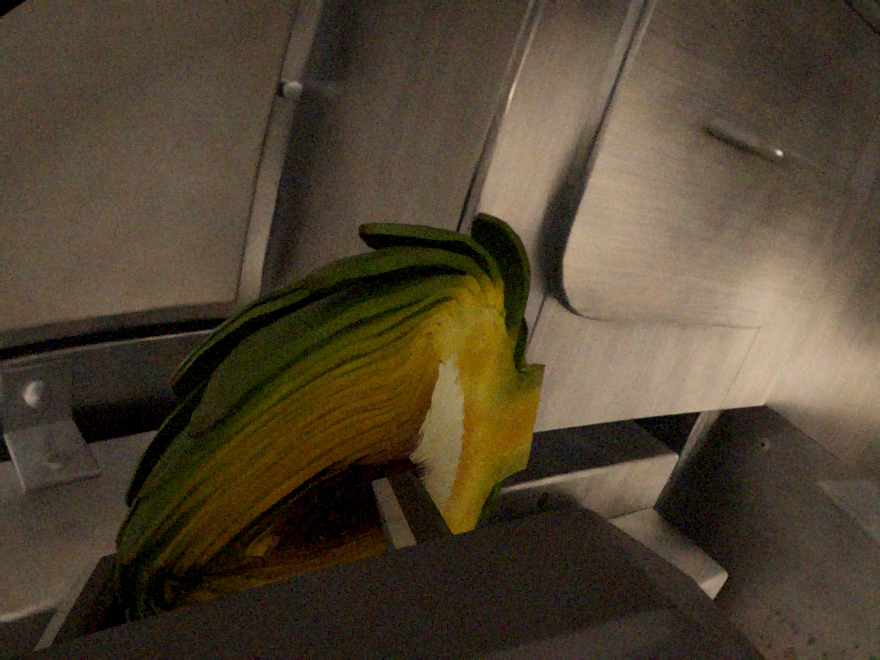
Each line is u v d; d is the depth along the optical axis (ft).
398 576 0.250
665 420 1.465
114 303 0.780
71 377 0.839
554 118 0.584
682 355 1.005
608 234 0.710
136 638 0.246
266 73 0.671
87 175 0.641
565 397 0.910
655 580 0.234
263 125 0.723
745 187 0.774
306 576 0.260
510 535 0.260
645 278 0.797
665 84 0.588
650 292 0.822
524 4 0.488
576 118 0.597
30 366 0.790
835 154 0.821
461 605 0.230
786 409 1.259
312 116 0.742
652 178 0.682
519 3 0.491
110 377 0.887
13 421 0.823
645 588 0.224
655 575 0.242
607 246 0.723
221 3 0.569
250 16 0.601
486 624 0.220
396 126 0.652
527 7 0.488
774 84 0.658
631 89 0.574
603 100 0.584
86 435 0.922
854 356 1.125
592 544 0.247
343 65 0.675
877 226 1.001
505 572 0.241
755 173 0.764
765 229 0.861
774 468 1.348
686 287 0.856
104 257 0.729
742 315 0.981
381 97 0.652
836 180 0.703
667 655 0.216
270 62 0.662
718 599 1.536
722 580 1.278
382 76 0.640
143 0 0.518
